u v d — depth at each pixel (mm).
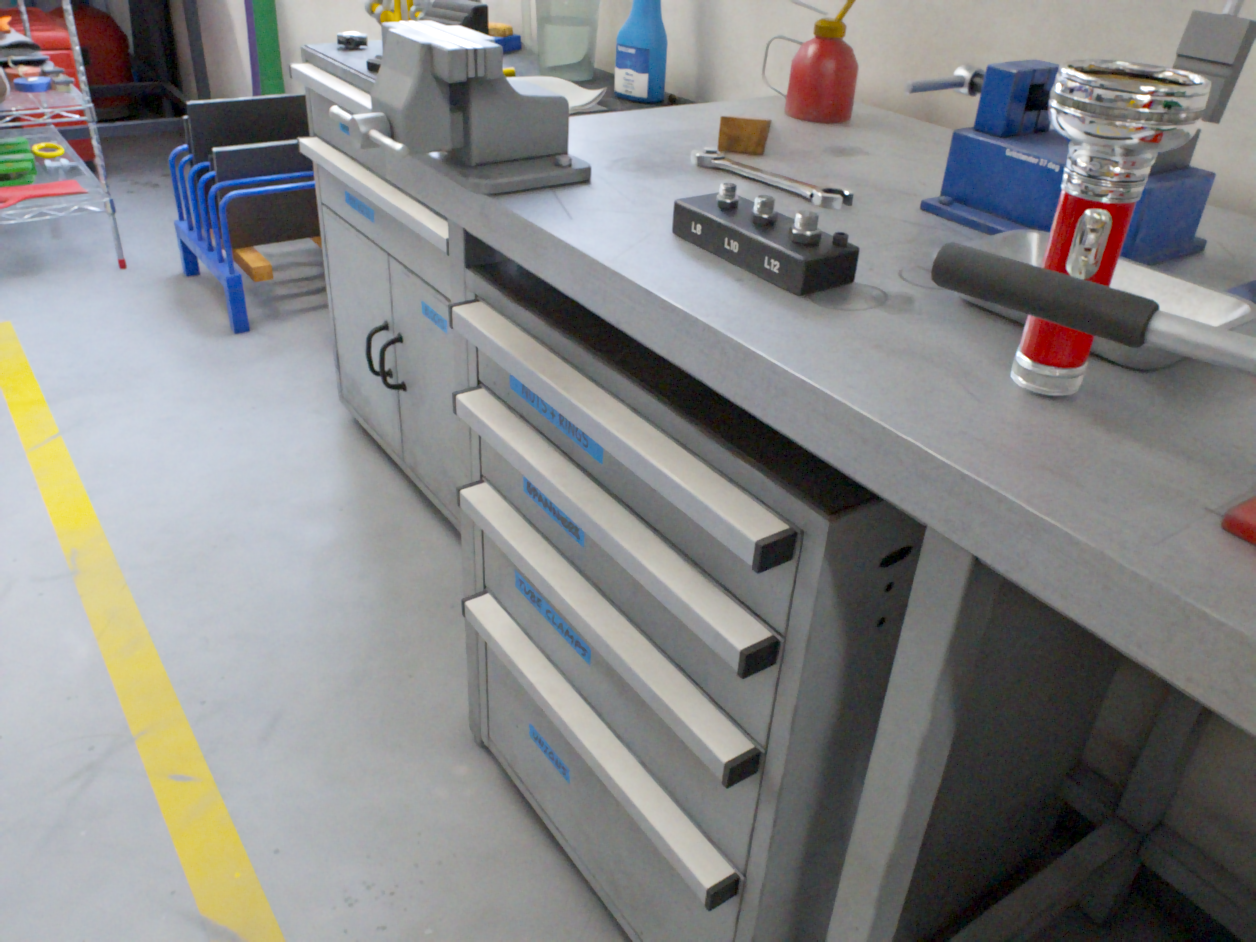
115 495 2039
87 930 1249
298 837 1379
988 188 930
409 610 1788
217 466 2149
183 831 1377
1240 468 580
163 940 1243
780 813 890
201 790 1436
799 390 655
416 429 1954
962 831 1175
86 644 1674
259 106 2735
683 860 979
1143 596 491
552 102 978
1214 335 505
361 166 1833
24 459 2133
